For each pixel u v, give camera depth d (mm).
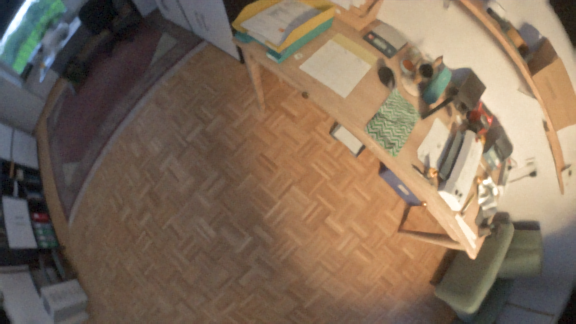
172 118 1444
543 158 344
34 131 1533
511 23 173
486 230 507
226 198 1331
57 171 1372
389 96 651
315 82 666
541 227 434
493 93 511
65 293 820
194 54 1553
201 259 1255
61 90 1622
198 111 1449
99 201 1323
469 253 548
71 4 889
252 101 1456
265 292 1214
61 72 1331
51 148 1435
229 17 998
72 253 1208
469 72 568
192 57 1556
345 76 670
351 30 720
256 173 1360
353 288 1209
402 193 1254
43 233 994
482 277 681
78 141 1430
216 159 1379
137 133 1429
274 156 1379
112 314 1108
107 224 1286
